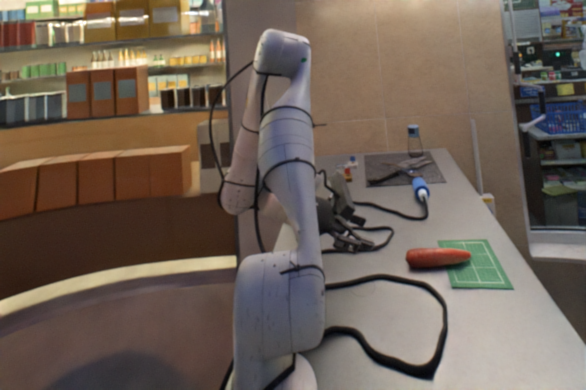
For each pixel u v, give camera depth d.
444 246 1.054
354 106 1.916
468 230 1.127
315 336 0.456
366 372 0.735
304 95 0.708
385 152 1.820
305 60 0.783
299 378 0.493
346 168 1.545
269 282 0.467
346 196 0.880
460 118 1.887
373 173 1.579
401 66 1.914
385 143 1.899
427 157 1.708
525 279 0.926
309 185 0.578
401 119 1.901
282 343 0.451
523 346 0.779
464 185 1.416
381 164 1.668
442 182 1.449
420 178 1.399
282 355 0.463
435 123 1.892
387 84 1.913
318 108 1.925
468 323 0.816
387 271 0.975
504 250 1.027
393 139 1.898
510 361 0.753
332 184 0.943
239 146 0.825
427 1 1.925
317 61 1.937
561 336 0.804
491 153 1.871
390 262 1.009
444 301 0.856
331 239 1.136
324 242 1.123
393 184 1.462
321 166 1.711
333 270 0.996
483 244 1.051
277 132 0.629
